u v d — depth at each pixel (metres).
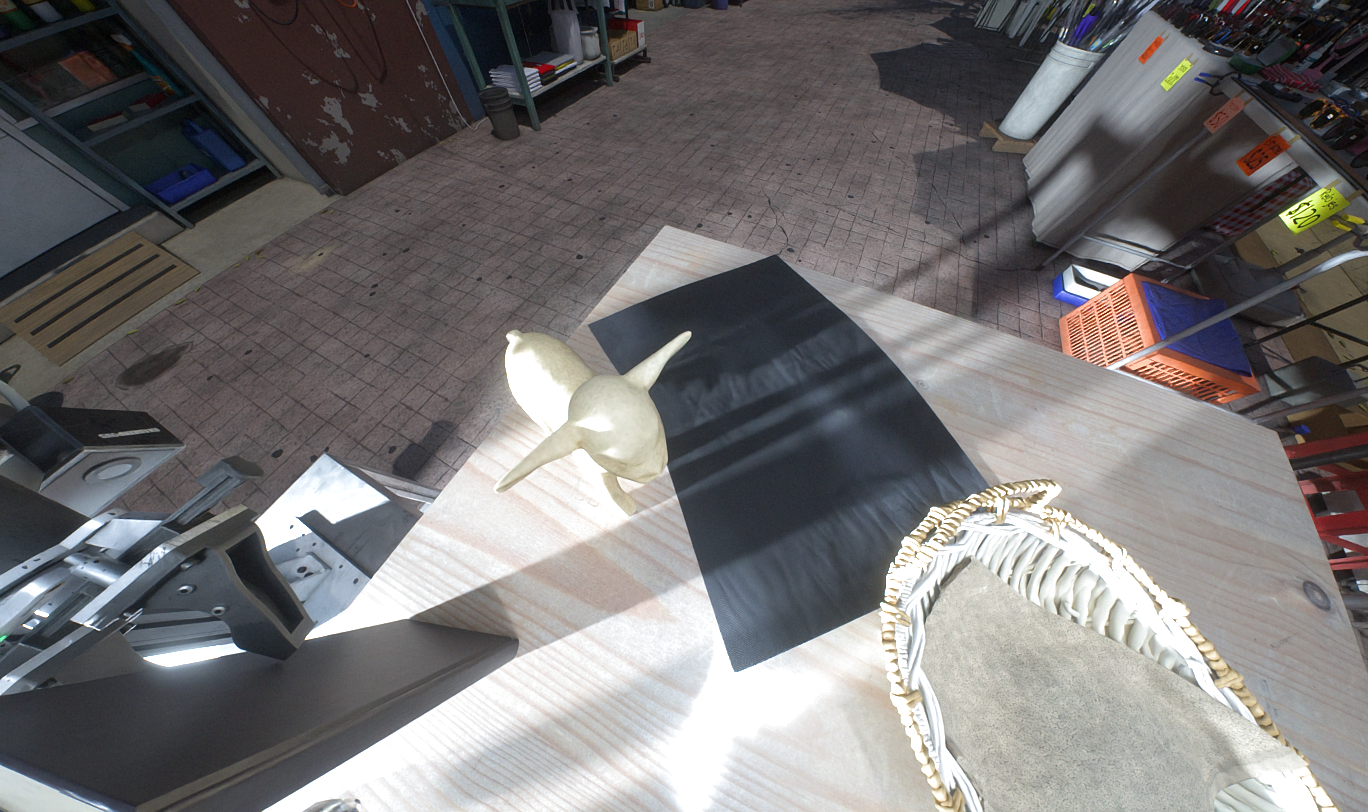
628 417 0.140
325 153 1.738
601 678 0.234
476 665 0.189
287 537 0.514
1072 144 1.618
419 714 0.145
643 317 0.402
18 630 0.235
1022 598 0.240
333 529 0.530
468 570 0.268
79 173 1.502
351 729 0.112
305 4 1.431
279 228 1.749
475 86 2.269
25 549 0.099
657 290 0.428
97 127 1.405
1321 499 0.989
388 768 0.208
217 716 0.101
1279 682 0.223
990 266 1.572
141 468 0.159
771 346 0.379
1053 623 0.227
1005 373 0.365
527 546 0.277
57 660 0.107
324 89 1.622
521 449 0.320
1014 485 0.198
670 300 0.417
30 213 1.428
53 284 1.404
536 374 0.207
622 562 0.272
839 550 0.274
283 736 0.099
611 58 2.654
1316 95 0.889
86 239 1.559
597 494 0.299
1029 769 0.181
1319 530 0.788
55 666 0.106
